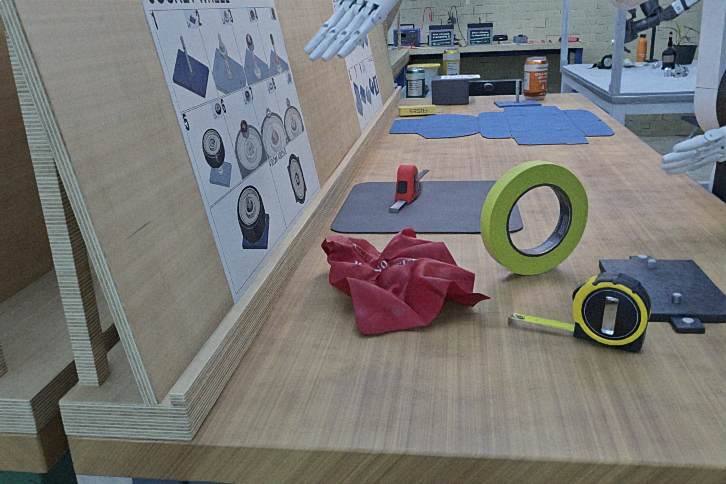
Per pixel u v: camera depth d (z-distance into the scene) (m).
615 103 2.431
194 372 0.501
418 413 0.507
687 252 0.792
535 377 0.547
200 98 0.639
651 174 1.138
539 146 1.396
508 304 0.681
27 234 0.680
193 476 0.497
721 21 0.991
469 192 1.075
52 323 0.619
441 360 0.581
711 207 0.950
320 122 1.103
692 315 0.621
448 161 1.305
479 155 1.342
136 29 0.539
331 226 0.943
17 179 0.633
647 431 0.473
